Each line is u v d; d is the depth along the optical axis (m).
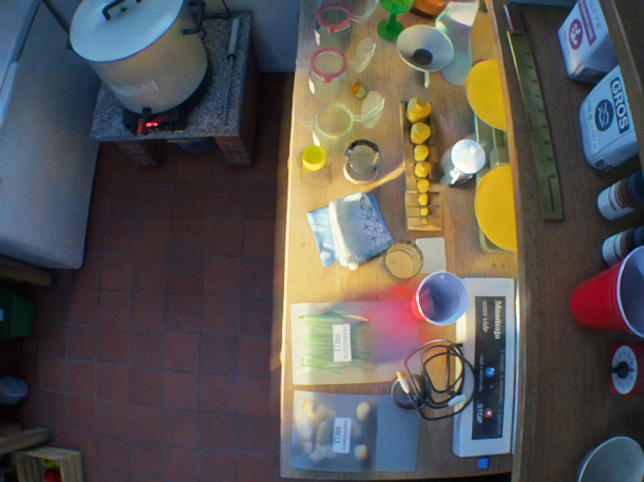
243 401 1.869
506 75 0.633
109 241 1.992
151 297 1.946
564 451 0.539
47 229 1.630
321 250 1.056
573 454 0.538
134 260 1.975
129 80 1.259
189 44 1.310
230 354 1.903
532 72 0.631
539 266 0.584
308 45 1.153
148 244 1.987
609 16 0.333
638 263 0.477
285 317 1.034
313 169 0.974
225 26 1.642
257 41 1.872
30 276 1.775
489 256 1.052
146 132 1.443
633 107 0.320
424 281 0.903
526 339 0.568
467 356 0.948
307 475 0.971
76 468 1.745
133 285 1.956
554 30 0.651
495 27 0.652
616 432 0.541
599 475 0.518
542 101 0.622
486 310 0.964
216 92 1.589
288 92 2.105
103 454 1.823
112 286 1.956
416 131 1.053
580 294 0.537
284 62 2.041
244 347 1.908
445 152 1.097
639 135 0.316
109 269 1.969
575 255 0.586
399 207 1.074
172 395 1.873
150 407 1.864
